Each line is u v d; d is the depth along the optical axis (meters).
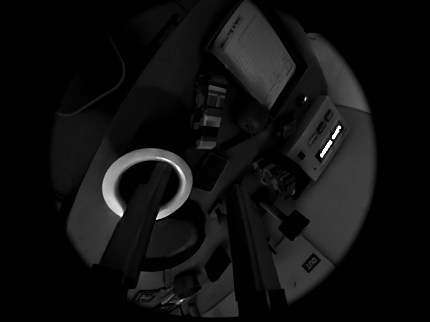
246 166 0.428
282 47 0.310
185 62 0.248
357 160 0.437
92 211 0.279
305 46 0.346
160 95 0.254
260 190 0.497
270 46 0.296
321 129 0.433
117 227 0.056
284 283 0.425
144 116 0.256
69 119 0.829
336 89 1.996
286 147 0.454
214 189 0.409
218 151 0.361
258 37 0.276
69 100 0.620
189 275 0.525
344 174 0.454
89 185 0.257
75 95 0.627
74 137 0.886
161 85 0.248
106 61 0.634
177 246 0.430
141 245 0.054
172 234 0.399
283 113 0.408
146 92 0.242
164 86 0.251
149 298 0.482
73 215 0.262
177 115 0.282
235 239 0.086
